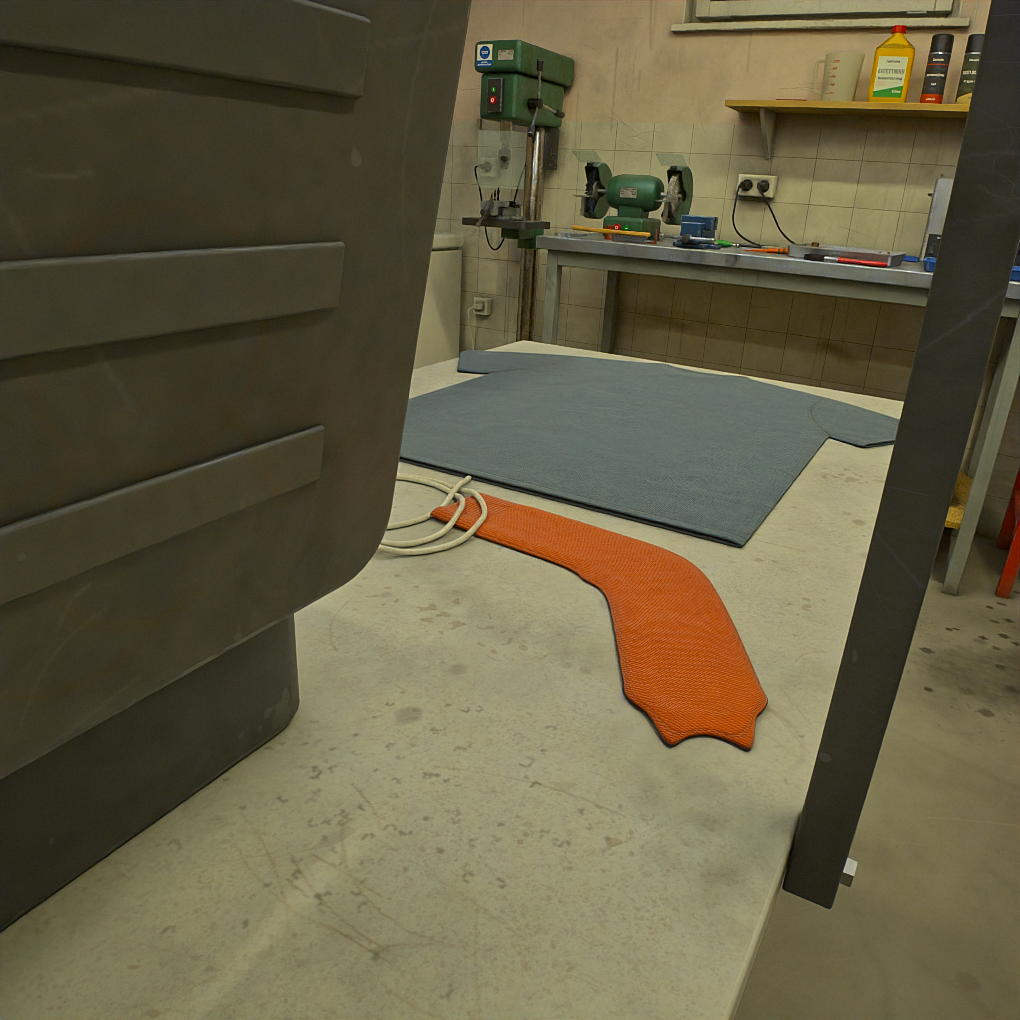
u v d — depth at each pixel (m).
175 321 0.227
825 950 1.185
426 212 0.311
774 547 0.708
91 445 0.223
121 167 0.197
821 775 0.364
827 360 2.854
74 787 0.324
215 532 0.281
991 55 0.252
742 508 0.780
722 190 2.858
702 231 2.405
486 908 0.338
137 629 0.267
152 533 0.252
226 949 0.312
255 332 0.259
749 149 2.769
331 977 0.304
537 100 2.751
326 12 0.228
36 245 0.187
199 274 0.228
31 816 0.309
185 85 0.203
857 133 2.584
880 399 1.276
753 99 2.711
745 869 0.364
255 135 0.228
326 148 0.253
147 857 0.352
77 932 0.314
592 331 3.288
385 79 0.263
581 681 0.500
